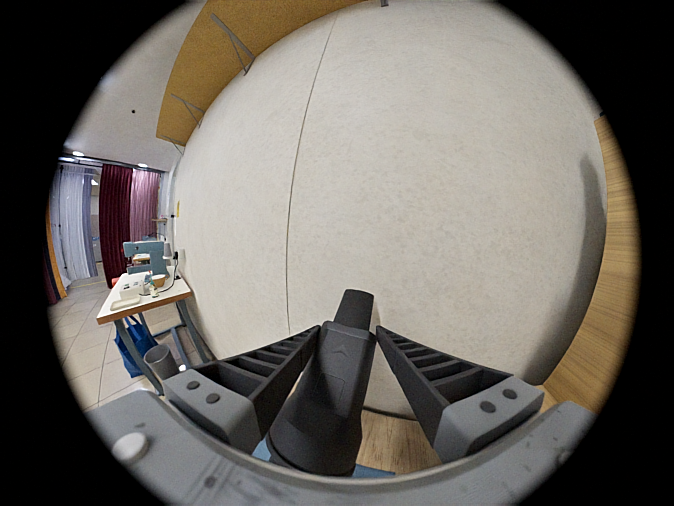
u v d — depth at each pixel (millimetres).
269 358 54
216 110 316
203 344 803
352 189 163
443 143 111
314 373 75
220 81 246
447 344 142
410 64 88
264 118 202
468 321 129
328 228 182
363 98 131
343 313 123
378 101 125
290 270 217
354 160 156
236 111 246
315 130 167
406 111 117
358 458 94
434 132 112
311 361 83
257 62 195
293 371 54
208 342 680
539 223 73
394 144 134
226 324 389
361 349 88
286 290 228
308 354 78
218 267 336
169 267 772
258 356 54
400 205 146
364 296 137
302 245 201
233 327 363
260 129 209
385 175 146
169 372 368
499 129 72
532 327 83
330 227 181
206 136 352
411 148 128
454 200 121
